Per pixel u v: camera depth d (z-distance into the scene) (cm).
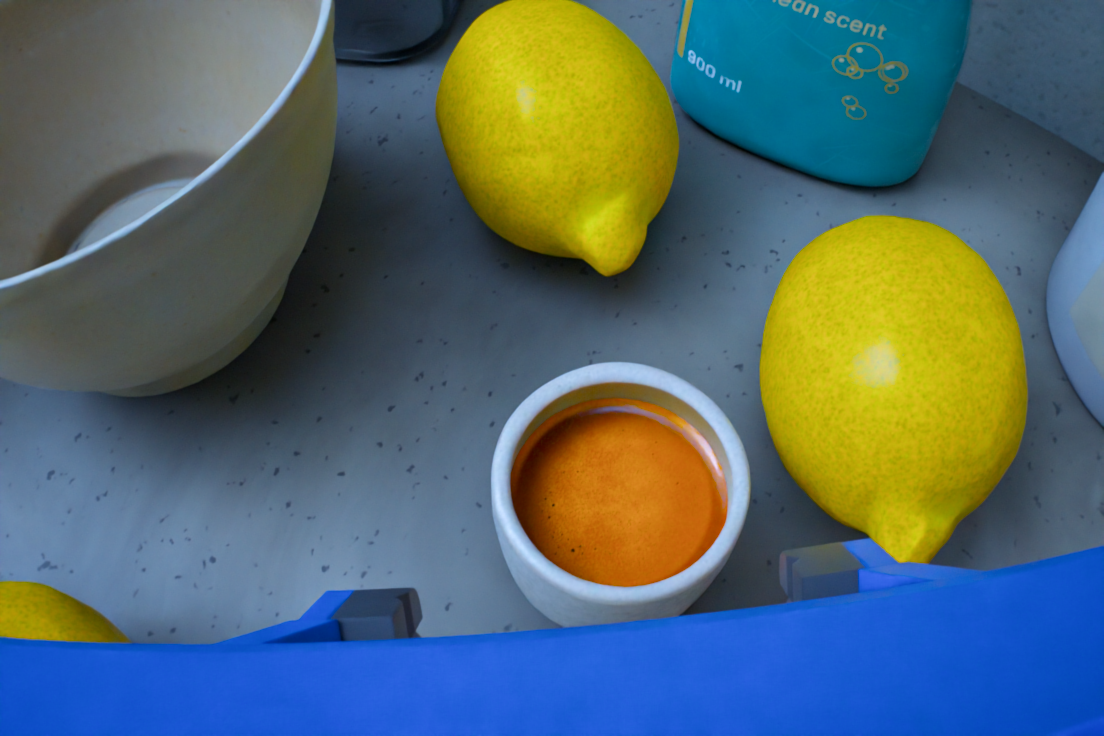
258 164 19.2
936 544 20.7
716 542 19.1
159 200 29.4
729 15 27.7
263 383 27.6
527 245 27.2
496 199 25.6
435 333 28.5
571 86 24.0
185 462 26.1
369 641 8.8
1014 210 31.6
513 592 24.3
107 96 29.0
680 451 21.7
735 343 28.4
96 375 21.1
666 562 20.3
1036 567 8.0
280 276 24.0
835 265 22.3
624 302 29.2
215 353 26.4
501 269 29.8
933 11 24.5
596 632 8.3
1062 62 32.4
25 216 28.0
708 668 7.1
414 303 29.1
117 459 26.1
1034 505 25.5
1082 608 6.8
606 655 7.7
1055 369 28.0
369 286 29.4
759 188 31.7
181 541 24.9
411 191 31.5
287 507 25.5
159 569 24.4
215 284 20.6
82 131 29.1
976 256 22.0
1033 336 28.6
